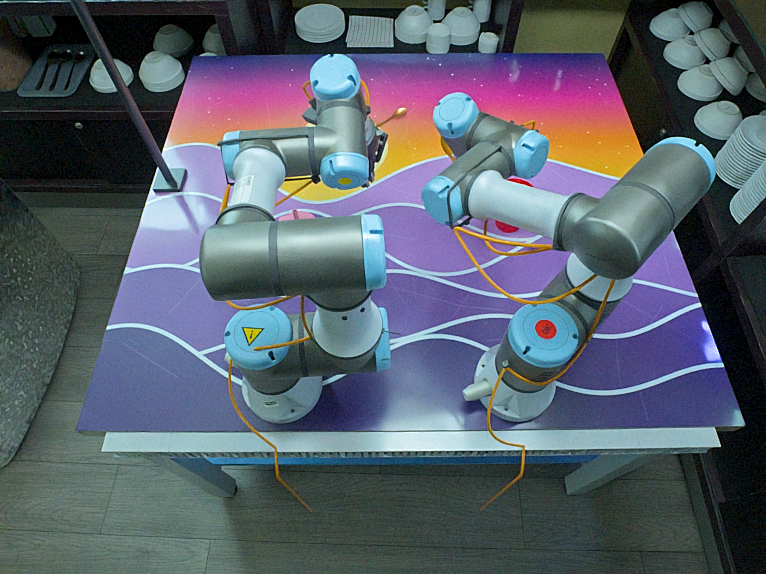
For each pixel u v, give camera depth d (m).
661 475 1.488
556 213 0.526
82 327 1.761
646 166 0.520
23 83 1.598
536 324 0.667
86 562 1.375
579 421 0.804
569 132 1.155
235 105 1.211
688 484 1.469
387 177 1.083
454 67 1.283
